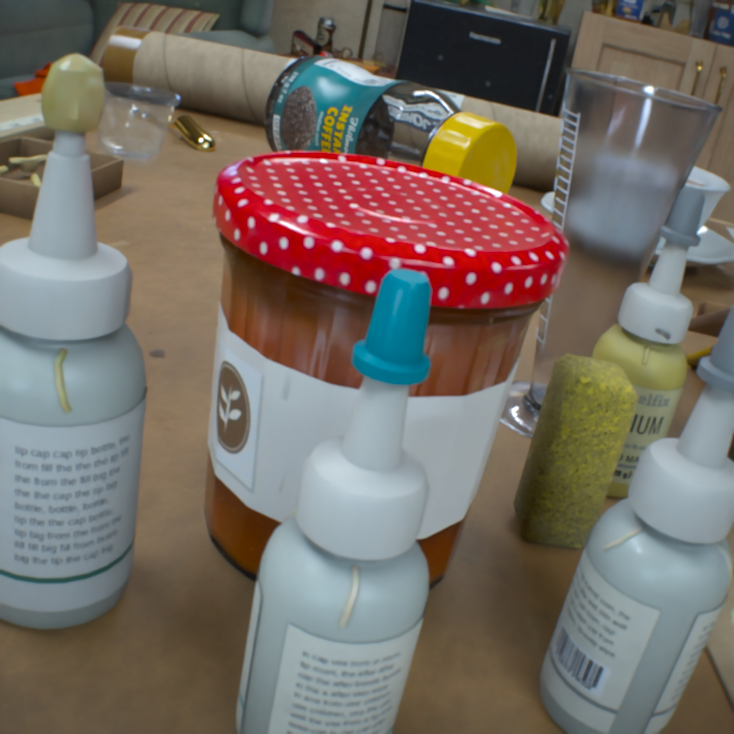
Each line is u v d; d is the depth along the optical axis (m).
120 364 0.185
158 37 0.761
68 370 0.177
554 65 2.562
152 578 0.225
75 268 0.175
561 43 2.535
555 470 0.257
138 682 0.193
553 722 0.204
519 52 2.570
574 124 0.299
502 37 2.565
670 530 0.179
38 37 2.696
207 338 0.360
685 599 0.179
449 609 0.235
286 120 0.599
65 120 0.166
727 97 2.553
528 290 0.192
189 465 0.275
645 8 2.718
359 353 0.148
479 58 2.602
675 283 0.282
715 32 2.579
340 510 0.151
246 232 0.189
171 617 0.213
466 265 0.180
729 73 2.527
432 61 2.634
